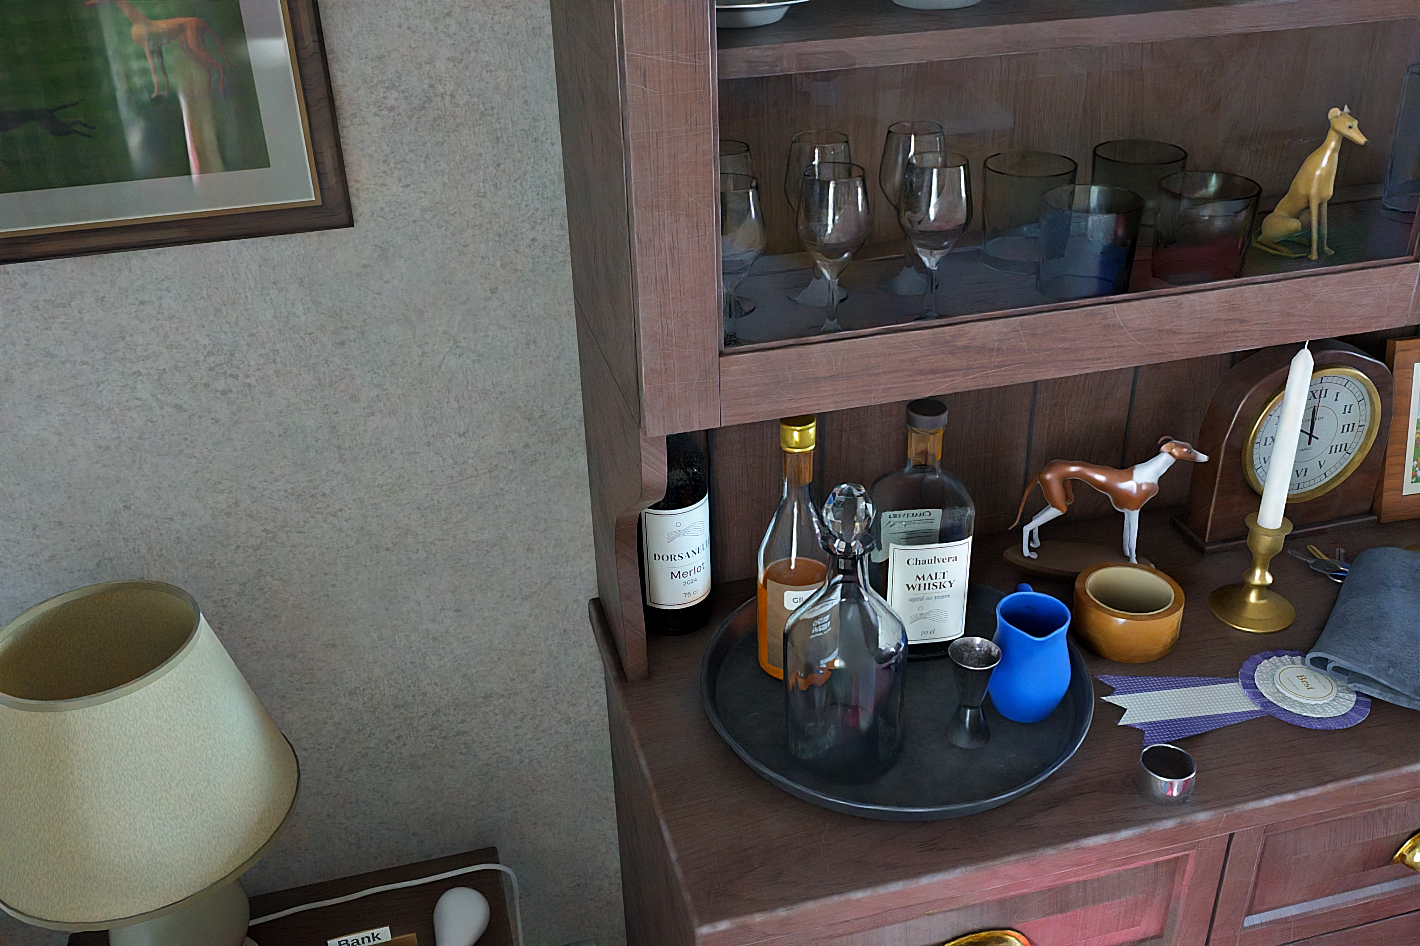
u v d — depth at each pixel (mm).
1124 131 1235
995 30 891
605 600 1294
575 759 1480
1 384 1127
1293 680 1178
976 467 1374
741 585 1354
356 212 1135
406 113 1108
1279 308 1021
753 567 1361
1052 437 1381
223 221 1097
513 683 1409
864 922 1038
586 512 1334
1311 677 1182
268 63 1045
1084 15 910
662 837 1059
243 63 1040
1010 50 900
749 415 945
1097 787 1080
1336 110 1098
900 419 1322
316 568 1285
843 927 1034
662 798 1085
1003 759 1107
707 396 929
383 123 1107
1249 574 1267
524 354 1236
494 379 1240
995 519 1413
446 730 1416
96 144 1041
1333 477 1376
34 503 1183
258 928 1373
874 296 1107
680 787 1095
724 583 1358
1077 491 1424
